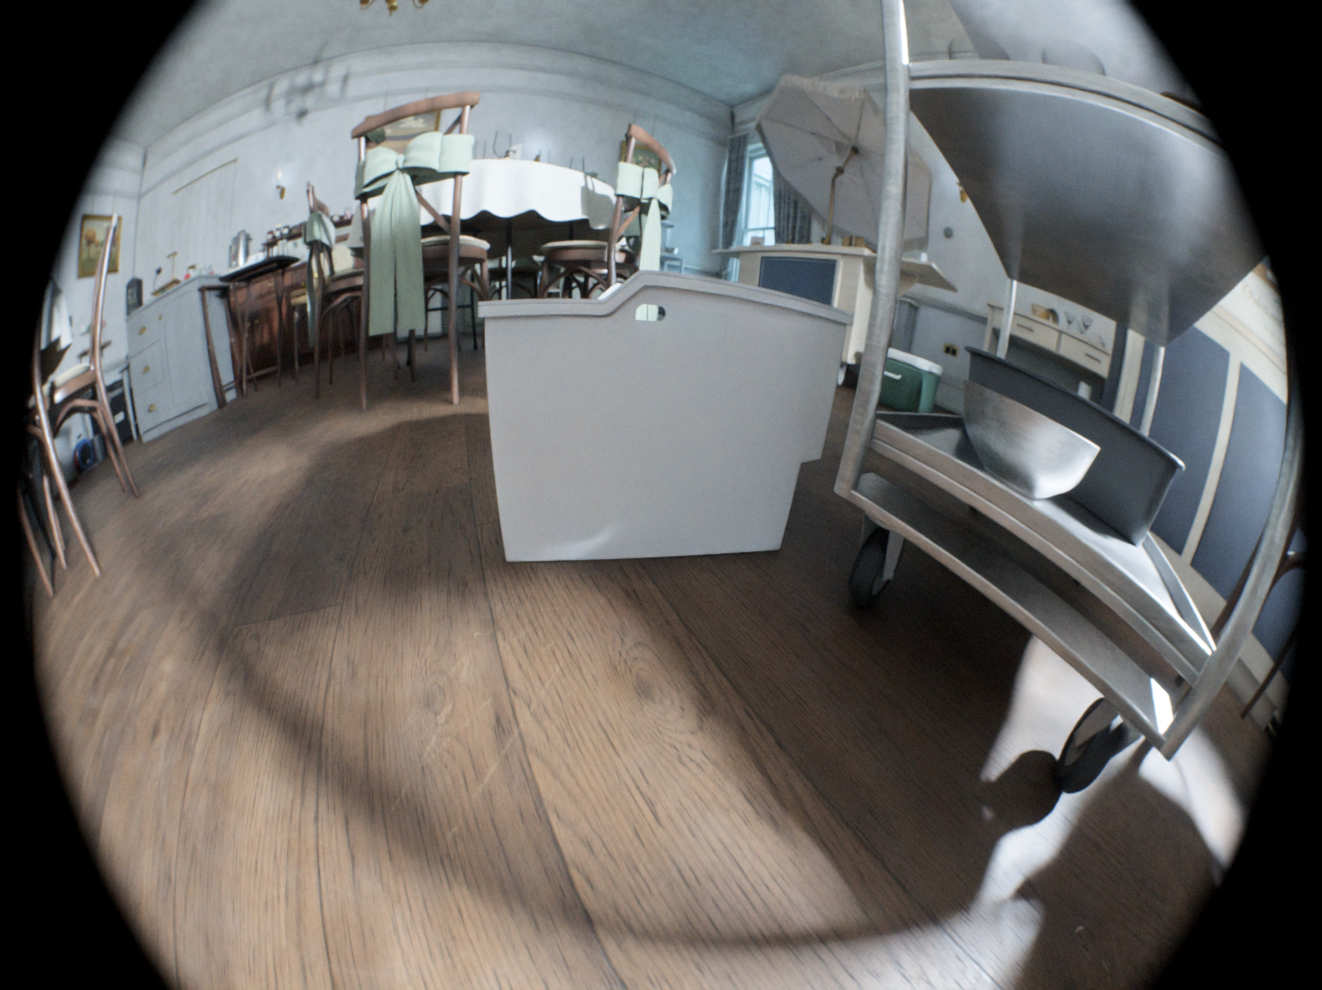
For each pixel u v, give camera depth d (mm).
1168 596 118
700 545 480
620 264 1321
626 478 417
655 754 258
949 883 145
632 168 1022
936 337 2558
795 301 358
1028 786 186
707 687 316
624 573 442
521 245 2110
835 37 1688
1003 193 252
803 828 207
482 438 779
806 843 197
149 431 736
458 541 455
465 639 325
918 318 2668
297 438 740
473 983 99
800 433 437
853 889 163
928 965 99
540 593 396
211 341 990
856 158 1977
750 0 1509
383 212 690
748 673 332
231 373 1351
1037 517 193
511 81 2457
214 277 909
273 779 142
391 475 594
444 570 403
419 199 760
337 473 581
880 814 208
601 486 415
